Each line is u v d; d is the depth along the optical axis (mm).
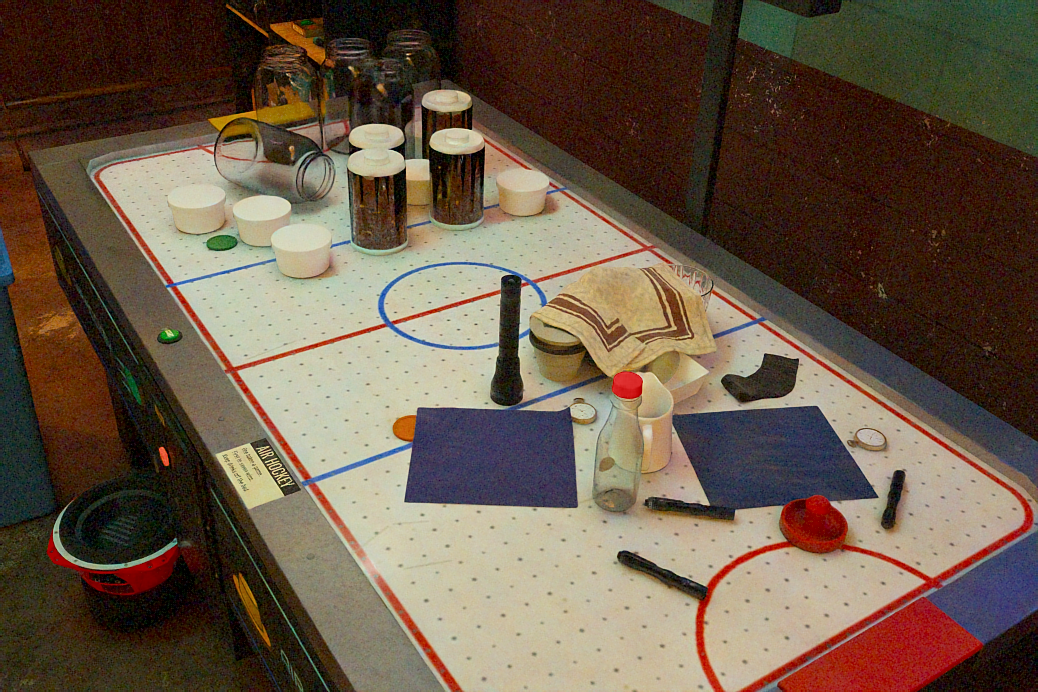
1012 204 2087
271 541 1409
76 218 2175
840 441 1676
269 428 1648
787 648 1317
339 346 1851
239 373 1770
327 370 1788
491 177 2483
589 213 2340
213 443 1577
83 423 2875
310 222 2250
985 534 1508
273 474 1523
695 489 1566
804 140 2507
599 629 1331
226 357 1809
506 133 2660
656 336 1793
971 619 1341
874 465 1630
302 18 4031
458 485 1549
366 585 1349
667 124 2922
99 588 2222
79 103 4692
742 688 1262
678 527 1495
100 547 2221
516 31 3444
